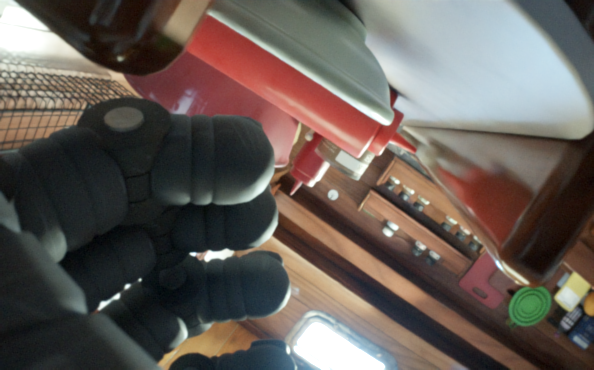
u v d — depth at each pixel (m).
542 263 0.085
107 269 0.061
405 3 0.077
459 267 1.546
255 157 0.058
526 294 1.519
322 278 1.563
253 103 0.479
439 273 1.630
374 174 1.636
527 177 0.099
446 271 1.623
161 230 0.068
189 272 0.079
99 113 0.054
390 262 1.595
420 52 0.112
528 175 0.099
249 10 0.091
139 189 0.055
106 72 0.616
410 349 1.528
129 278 0.065
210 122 0.059
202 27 0.274
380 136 0.275
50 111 0.534
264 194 0.075
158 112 0.057
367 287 1.683
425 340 1.523
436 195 1.476
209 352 1.411
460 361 1.517
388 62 0.172
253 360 0.078
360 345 1.544
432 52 0.103
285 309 1.612
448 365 1.504
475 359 1.621
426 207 1.602
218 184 0.058
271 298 0.079
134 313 0.071
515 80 0.075
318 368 1.595
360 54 0.107
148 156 0.052
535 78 0.065
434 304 1.486
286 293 0.082
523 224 0.088
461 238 1.487
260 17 0.091
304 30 0.095
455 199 0.157
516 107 0.094
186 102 0.455
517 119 0.105
